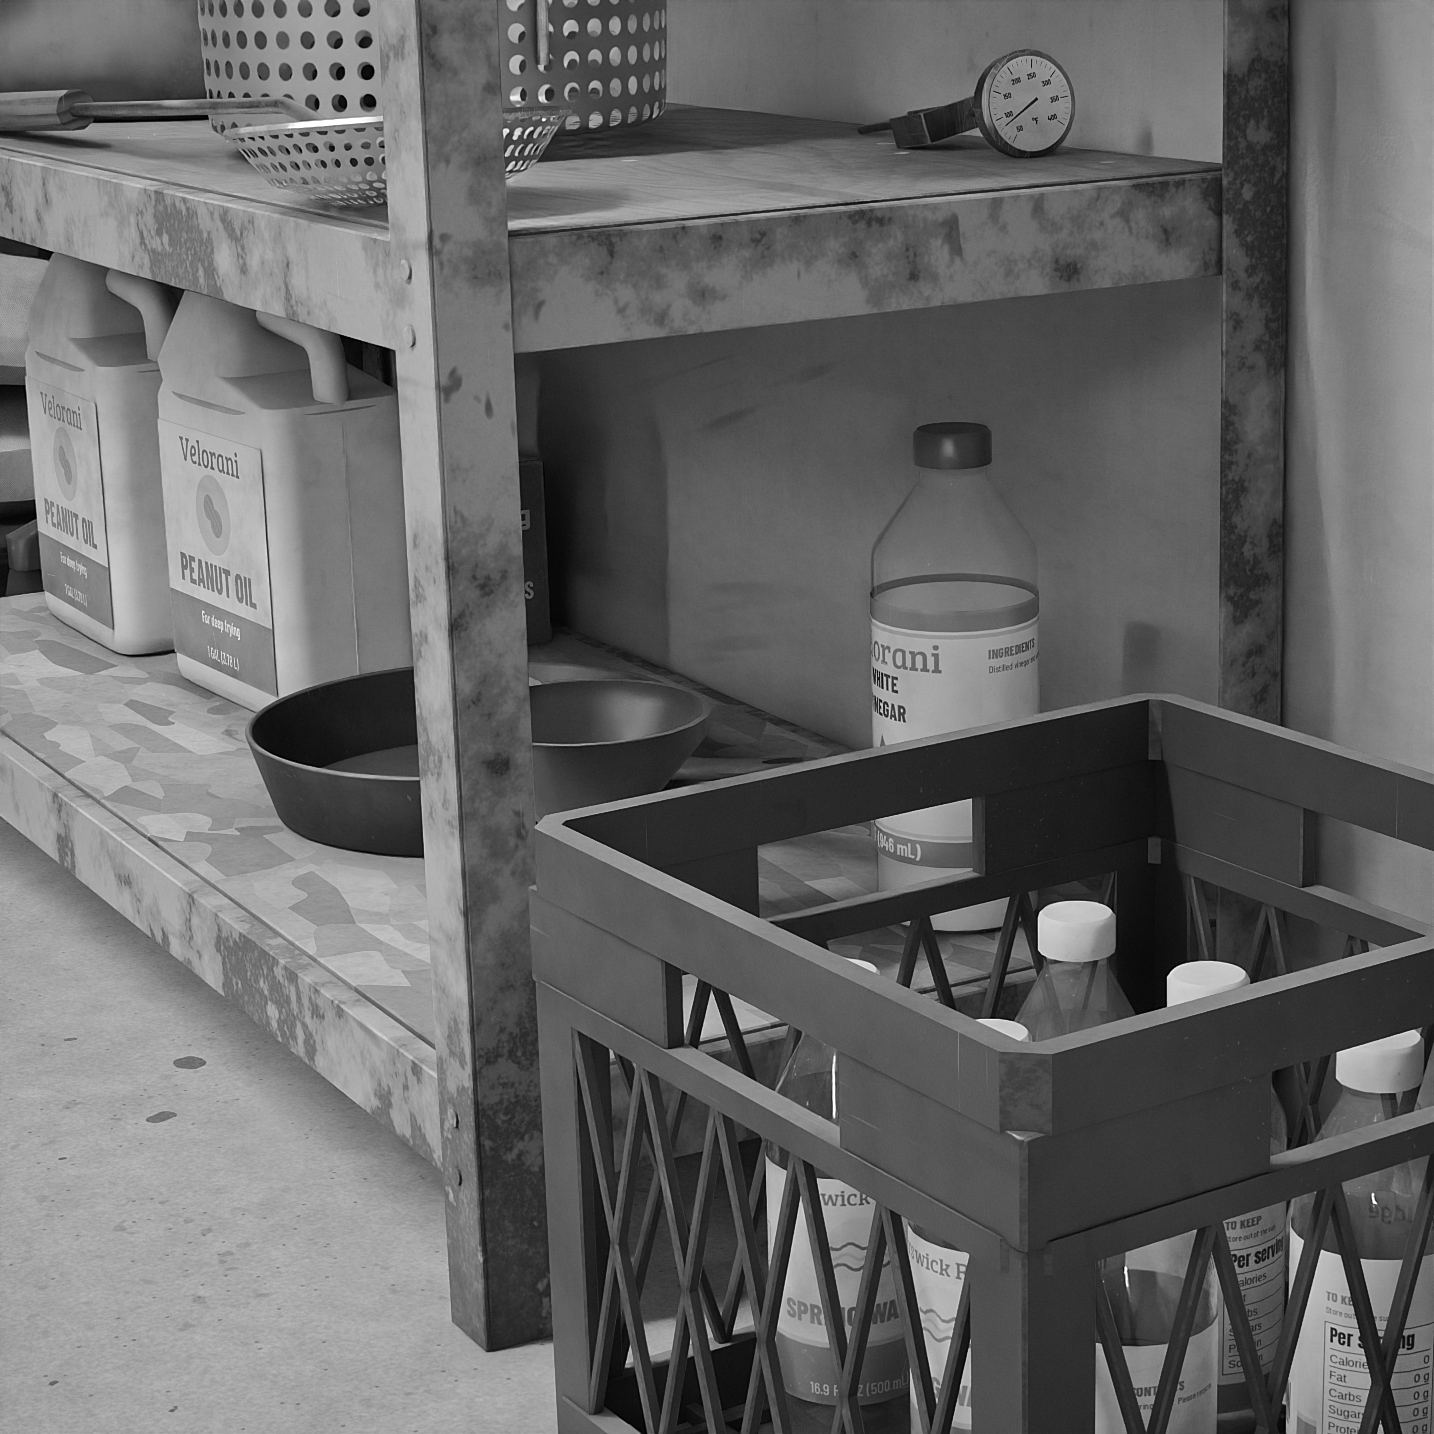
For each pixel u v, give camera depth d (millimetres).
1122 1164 1055
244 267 1525
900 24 1825
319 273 1444
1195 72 1597
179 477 2124
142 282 2227
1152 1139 1059
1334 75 1505
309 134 1515
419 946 1637
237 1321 1496
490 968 1415
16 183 1823
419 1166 1668
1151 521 1688
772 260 1413
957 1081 1054
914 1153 1085
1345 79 1499
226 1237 1588
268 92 1665
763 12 1956
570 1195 1313
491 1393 1418
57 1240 1590
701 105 2041
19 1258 1571
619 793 1523
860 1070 1106
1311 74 1520
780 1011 1143
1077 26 1677
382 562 2059
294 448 2008
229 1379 1439
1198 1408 1155
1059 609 1776
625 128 1847
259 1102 1760
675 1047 1224
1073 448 1740
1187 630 1675
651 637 2217
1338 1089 1622
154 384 2209
